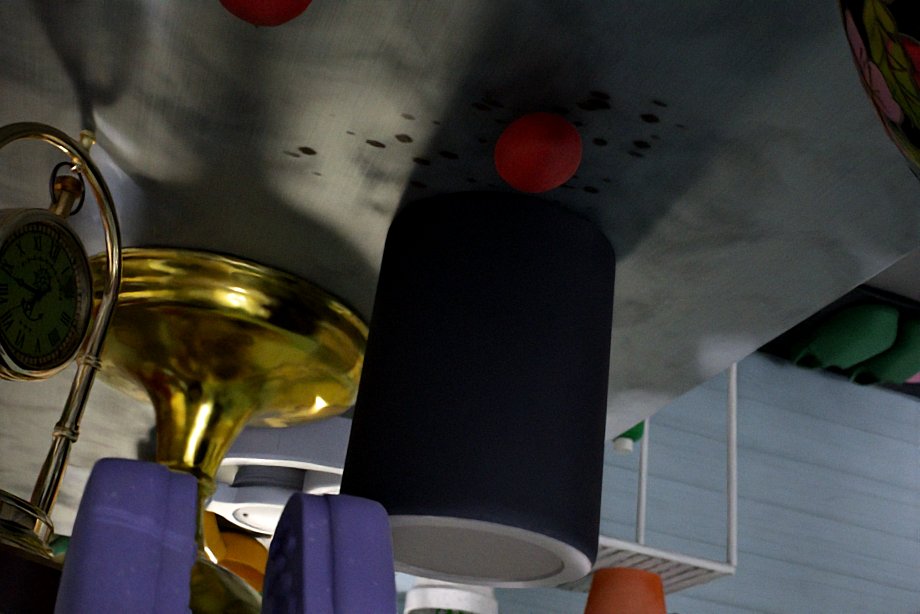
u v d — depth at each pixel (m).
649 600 1.604
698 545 2.075
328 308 0.402
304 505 0.117
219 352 0.399
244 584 0.377
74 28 0.283
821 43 0.254
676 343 0.406
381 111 0.299
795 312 0.373
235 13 0.237
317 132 0.312
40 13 0.279
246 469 0.600
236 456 0.496
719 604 2.037
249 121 0.311
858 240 0.328
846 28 0.132
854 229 0.323
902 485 2.324
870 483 2.290
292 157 0.325
